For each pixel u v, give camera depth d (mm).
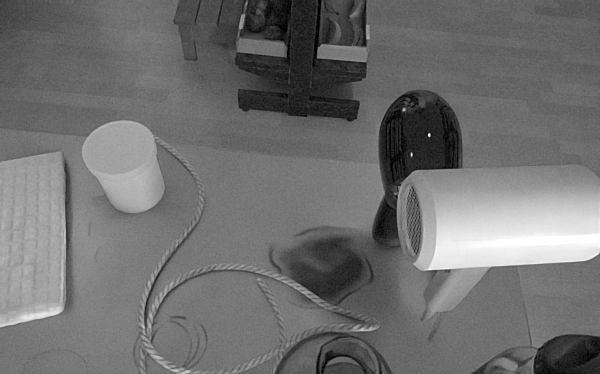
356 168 620
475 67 2079
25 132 621
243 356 483
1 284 491
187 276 520
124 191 525
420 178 291
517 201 281
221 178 599
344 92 1950
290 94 1768
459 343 503
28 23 2066
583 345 308
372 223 576
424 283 538
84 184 583
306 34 1543
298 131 1823
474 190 282
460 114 1921
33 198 549
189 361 477
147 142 518
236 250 546
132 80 1918
